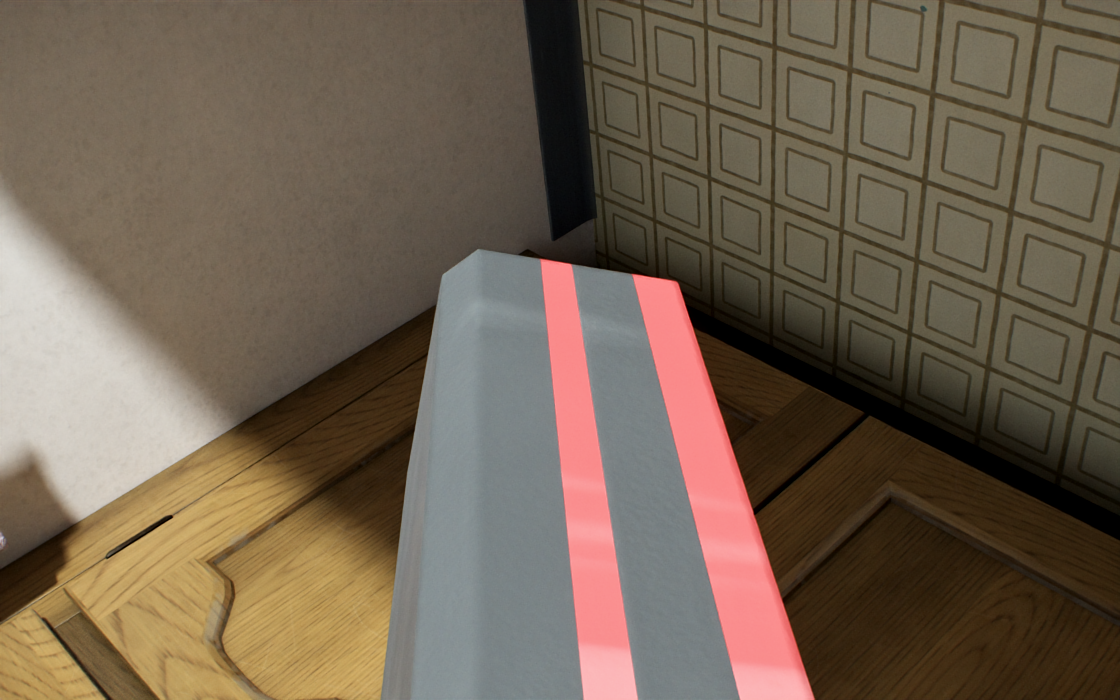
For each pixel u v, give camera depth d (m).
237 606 0.932
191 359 1.064
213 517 1.000
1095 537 0.887
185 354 1.057
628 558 0.051
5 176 0.887
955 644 0.837
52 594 0.981
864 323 1.132
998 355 1.033
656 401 0.064
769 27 1.043
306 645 0.896
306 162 1.067
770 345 1.247
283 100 1.026
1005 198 0.951
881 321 1.115
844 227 1.092
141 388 1.040
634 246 1.335
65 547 1.021
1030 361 1.011
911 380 1.123
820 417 1.018
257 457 1.086
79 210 0.937
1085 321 0.952
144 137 0.951
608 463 0.058
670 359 0.069
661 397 0.064
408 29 1.087
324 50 1.035
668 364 0.068
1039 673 0.812
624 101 1.230
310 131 1.057
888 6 0.945
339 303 1.157
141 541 0.987
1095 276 0.926
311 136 1.060
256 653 0.895
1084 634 0.832
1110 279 0.918
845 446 0.988
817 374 1.204
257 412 1.139
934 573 0.887
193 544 0.978
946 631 0.846
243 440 1.106
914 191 1.014
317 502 1.013
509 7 1.160
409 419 1.073
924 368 1.103
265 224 1.062
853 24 0.978
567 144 1.286
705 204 1.215
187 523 0.998
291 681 0.871
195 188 1.000
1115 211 0.887
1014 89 0.900
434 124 1.152
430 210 1.191
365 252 1.154
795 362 1.222
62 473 1.018
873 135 1.017
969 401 1.083
